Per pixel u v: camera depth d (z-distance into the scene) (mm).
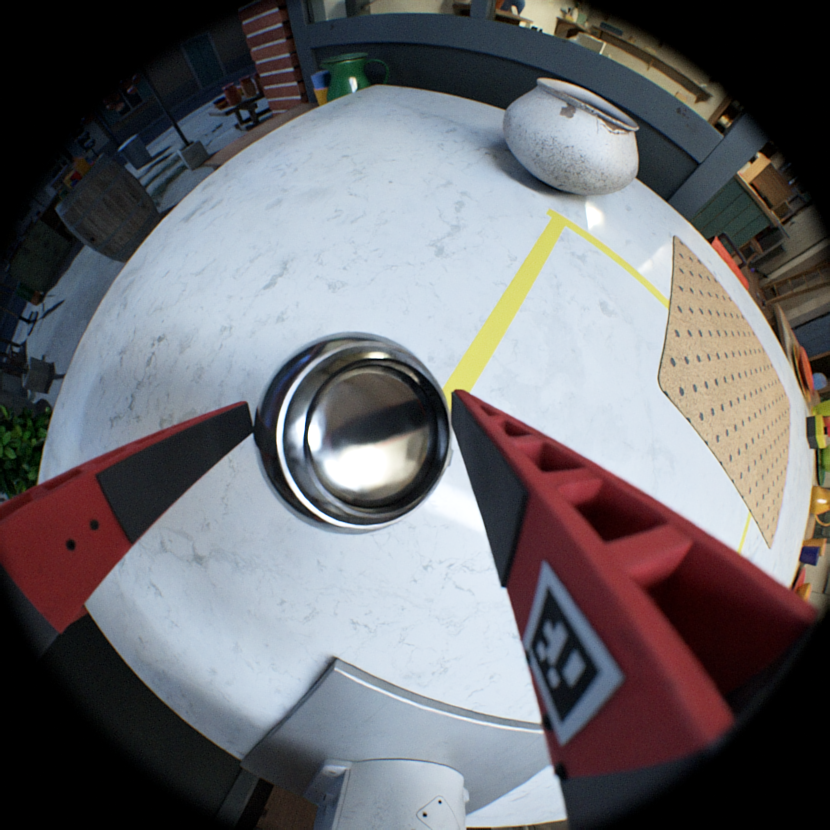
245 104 1092
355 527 90
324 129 262
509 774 117
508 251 219
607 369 203
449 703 153
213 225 223
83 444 175
